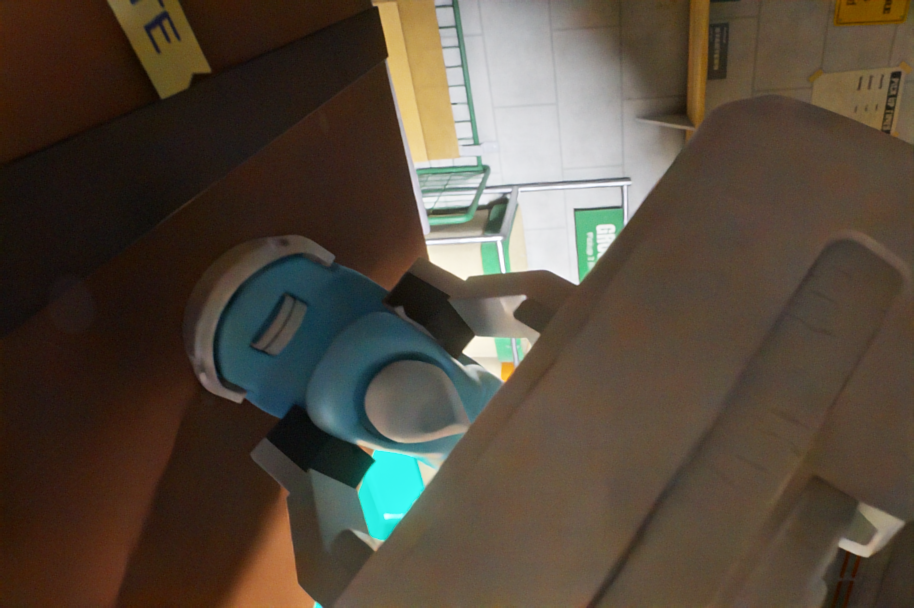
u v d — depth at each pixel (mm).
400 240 337
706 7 1600
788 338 112
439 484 113
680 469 106
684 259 121
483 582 104
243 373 131
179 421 155
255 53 199
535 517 106
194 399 161
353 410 122
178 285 157
